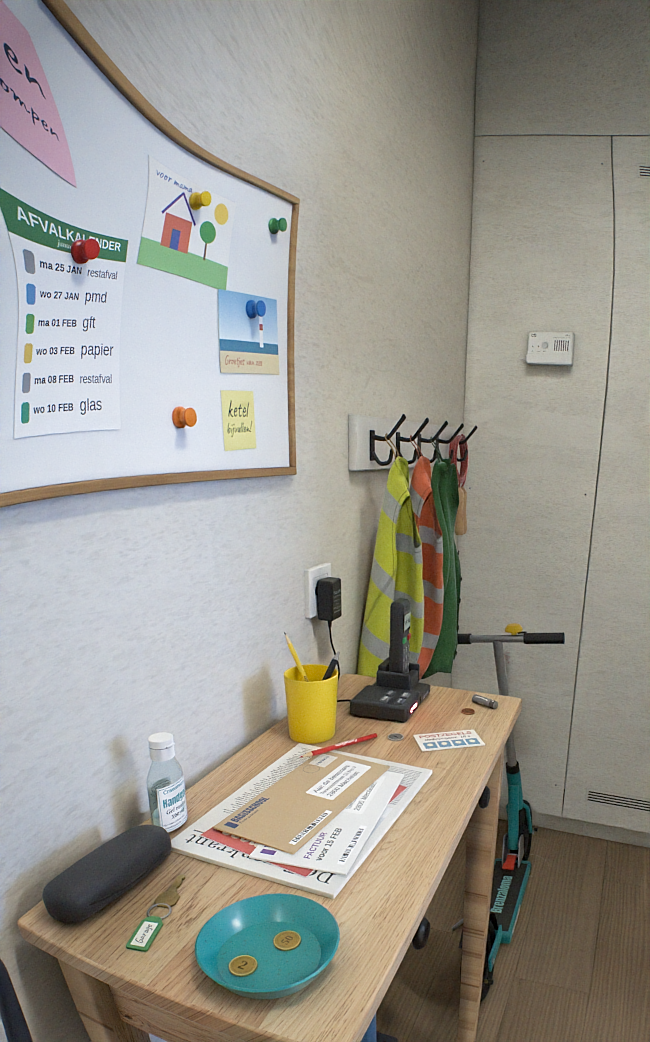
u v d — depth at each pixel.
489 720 1.082
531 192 1.694
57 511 0.608
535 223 1.722
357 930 0.608
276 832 0.733
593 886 1.998
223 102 0.693
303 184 0.912
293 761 0.908
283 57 0.795
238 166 0.745
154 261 0.647
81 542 0.646
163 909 0.619
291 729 0.979
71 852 0.673
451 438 1.647
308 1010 0.515
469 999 1.331
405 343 1.423
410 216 1.343
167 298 0.689
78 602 0.653
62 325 0.547
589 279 1.730
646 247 1.658
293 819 0.759
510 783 1.973
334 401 1.138
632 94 1.524
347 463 1.218
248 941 0.580
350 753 0.937
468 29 1.517
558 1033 1.465
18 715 0.591
